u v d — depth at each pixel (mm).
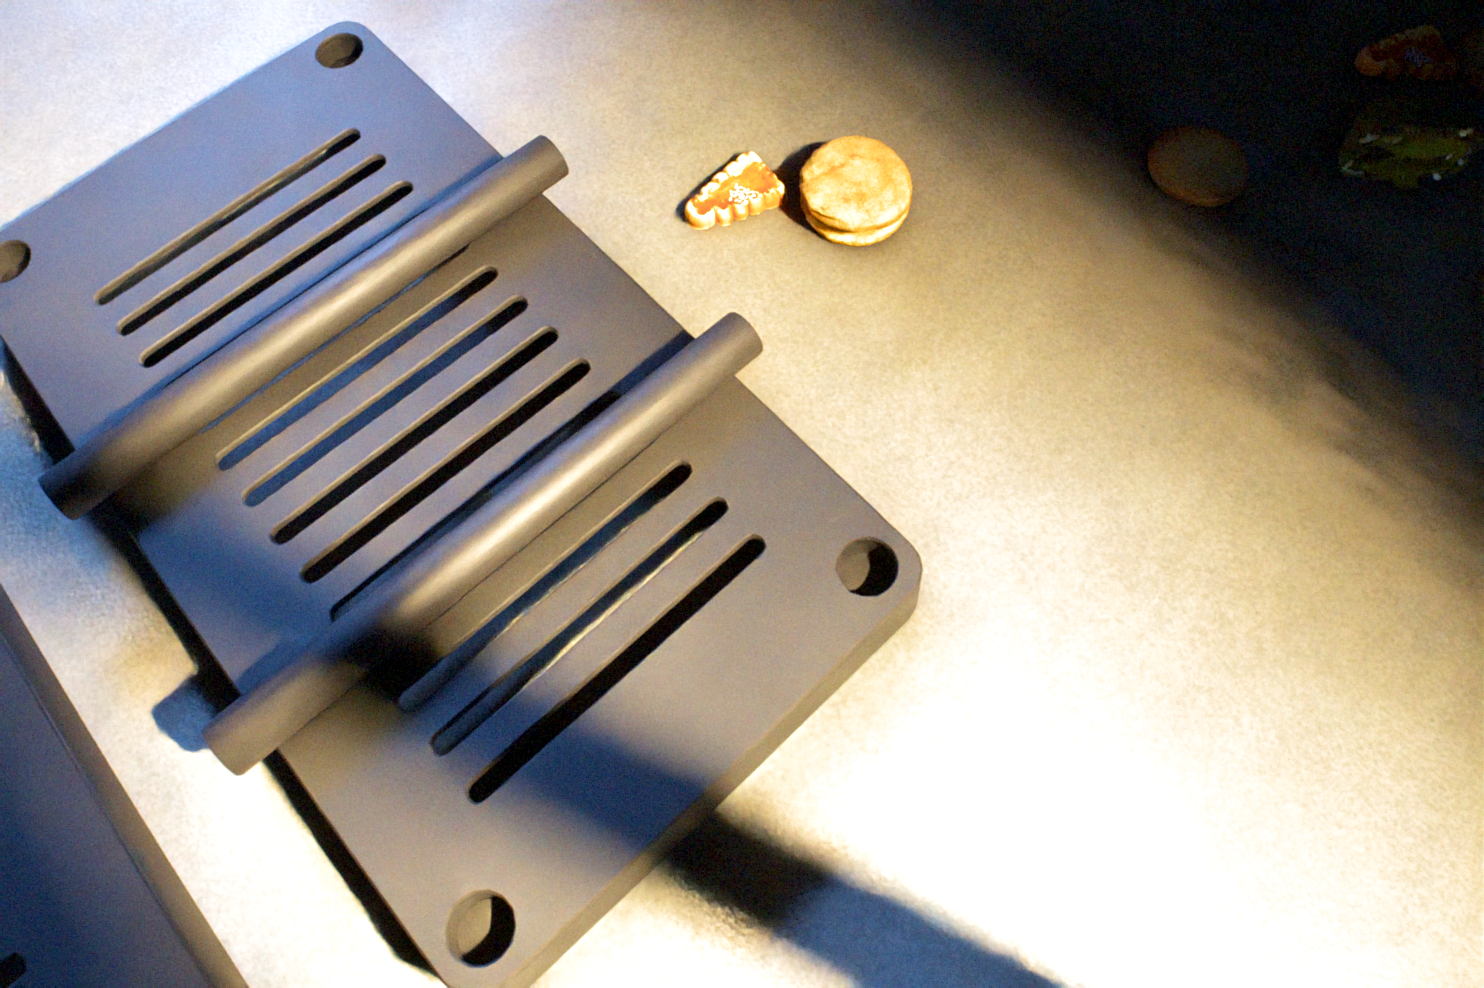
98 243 800
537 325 761
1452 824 650
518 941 584
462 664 706
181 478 712
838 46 947
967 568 729
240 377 717
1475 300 817
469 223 773
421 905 592
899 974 620
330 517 697
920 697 691
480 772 625
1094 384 791
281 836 659
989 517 745
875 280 836
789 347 810
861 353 806
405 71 871
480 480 707
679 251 851
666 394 700
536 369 744
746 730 632
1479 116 900
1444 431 768
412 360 749
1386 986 610
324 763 628
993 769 670
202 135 845
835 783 668
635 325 759
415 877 599
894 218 828
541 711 639
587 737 632
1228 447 767
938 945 627
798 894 640
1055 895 637
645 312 764
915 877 643
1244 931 626
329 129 845
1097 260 841
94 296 779
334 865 651
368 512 698
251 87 867
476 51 951
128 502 704
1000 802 662
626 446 690
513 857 603
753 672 647
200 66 950
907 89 924
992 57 938
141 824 603
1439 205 859
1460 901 630
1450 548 730
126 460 692
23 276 788
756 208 861
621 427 689
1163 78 924
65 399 740
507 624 717
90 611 725
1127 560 730
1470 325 809
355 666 630
